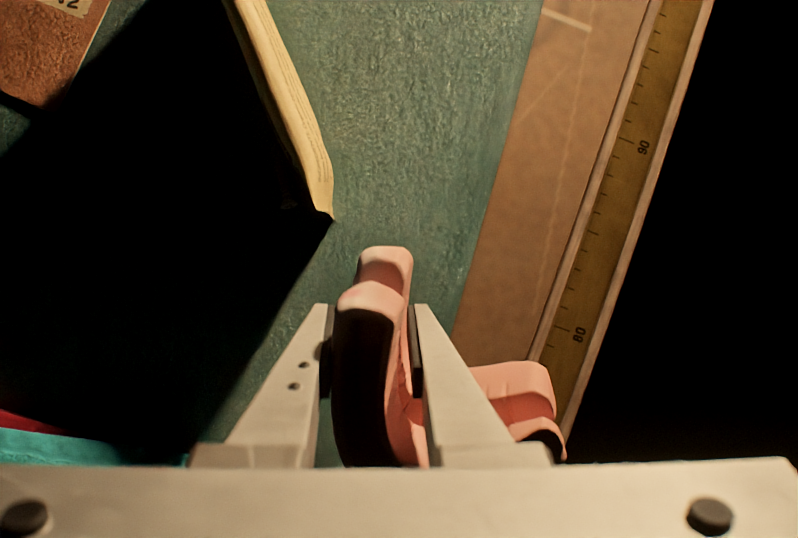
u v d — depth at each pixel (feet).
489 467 0.363
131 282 1.102
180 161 1.111
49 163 1.101
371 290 0.513
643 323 4.010
